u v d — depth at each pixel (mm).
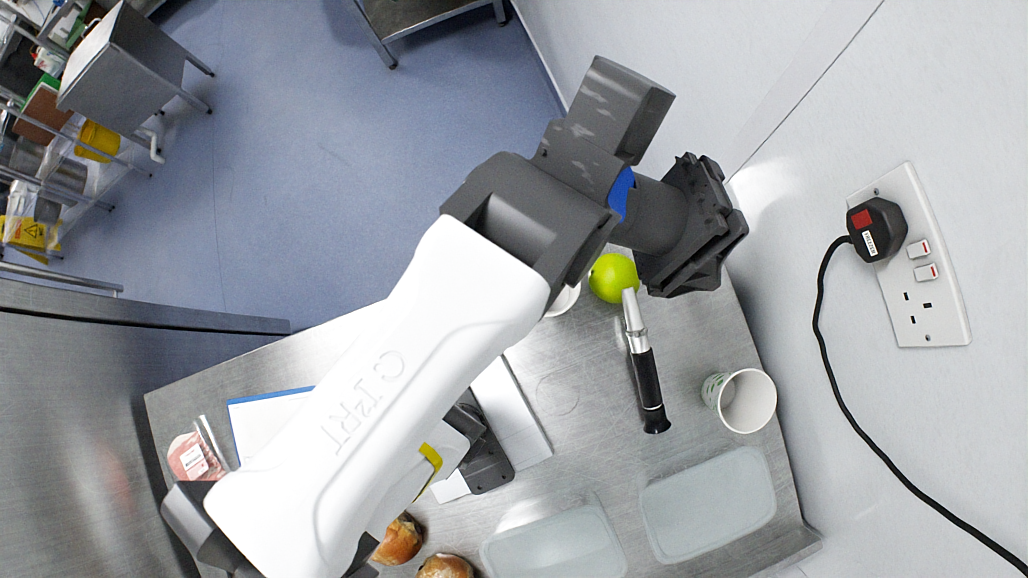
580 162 231
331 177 1667
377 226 1598
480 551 537
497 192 199
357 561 189
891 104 208
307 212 1654
